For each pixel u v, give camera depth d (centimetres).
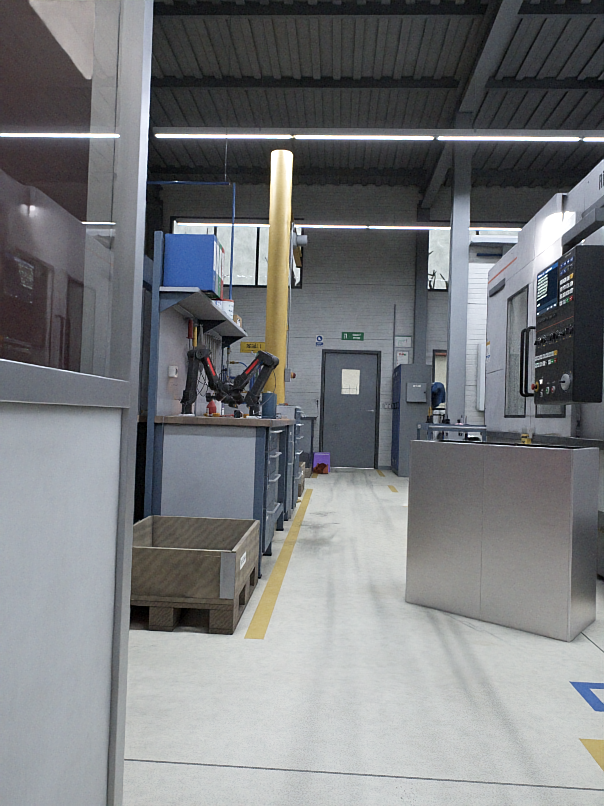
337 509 606.4
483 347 733.6
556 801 147.0
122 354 105.8
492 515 278.1
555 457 261.6
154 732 172.7
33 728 77.2
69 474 85.4
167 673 212.0
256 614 277.9
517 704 197.2
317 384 1119.7
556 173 1033.9
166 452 344.4
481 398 732.3
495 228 938.1
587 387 309.4
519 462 271.3
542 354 357.8
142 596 253.3
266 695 197.8
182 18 648.3
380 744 170.2
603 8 620.0
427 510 298.8
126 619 107.4
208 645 238.9
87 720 94.5
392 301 1116.2
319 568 366.7
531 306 467.4
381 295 1117.5
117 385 99.4
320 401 1118.1
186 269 350.6
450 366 746.2
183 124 908.5
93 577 95.1
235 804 141.9
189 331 402.6
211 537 330.7
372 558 397.6
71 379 82.2
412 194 1119.0
